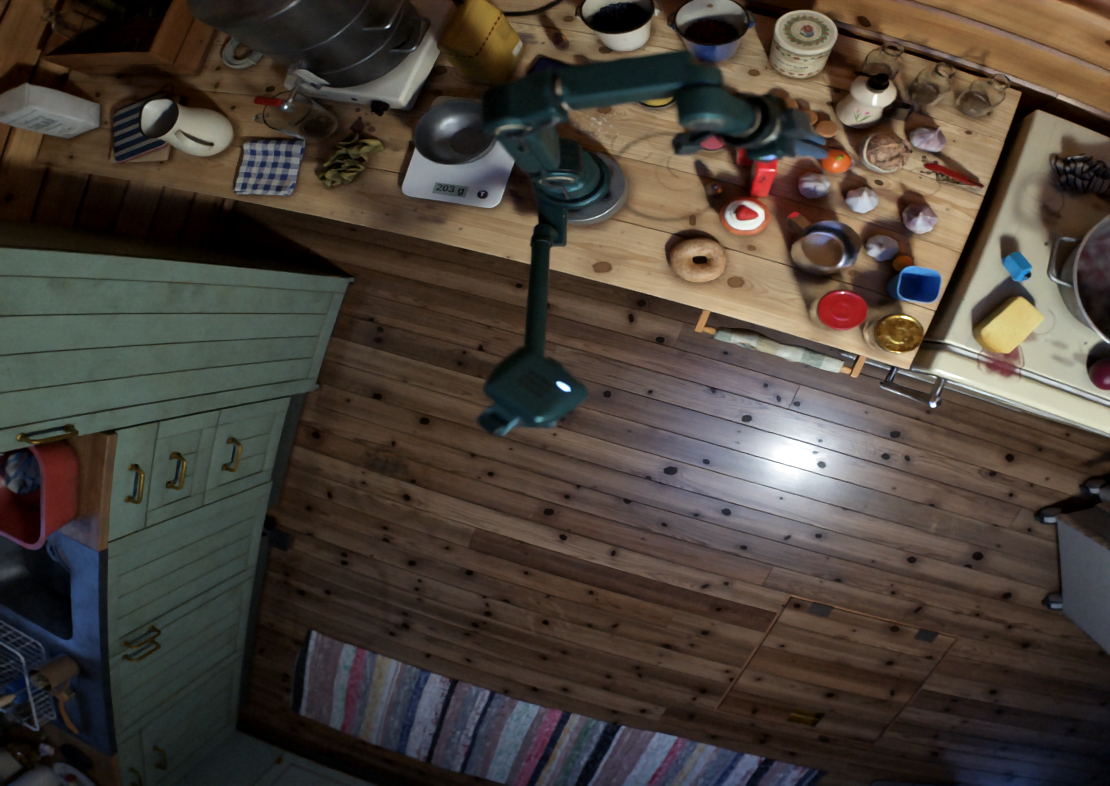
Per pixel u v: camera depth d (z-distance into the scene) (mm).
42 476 1060
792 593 1993
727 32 918
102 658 1323
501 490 2034
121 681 1454
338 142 1070
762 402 1877
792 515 1938
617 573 2048
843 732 2089
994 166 946
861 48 927
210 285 1311
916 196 977
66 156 1143
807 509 1928
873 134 909
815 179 952
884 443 1857
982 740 2037
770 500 1936
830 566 1959
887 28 876
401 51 887
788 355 1122
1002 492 1842
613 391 1922
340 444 2071
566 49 988
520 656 2165
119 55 933
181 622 1679
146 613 1504
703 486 1952
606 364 1908
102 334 1066
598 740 2208
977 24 771
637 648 2102
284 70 1049
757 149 623
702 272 1023
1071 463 1794
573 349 1910
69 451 1157
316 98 1055
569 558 2057
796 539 1953
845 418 1856
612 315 1874
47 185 1240
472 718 2254
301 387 1892
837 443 1875
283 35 727
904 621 1970
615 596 2068
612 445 1958
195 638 1787
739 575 2001
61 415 1038
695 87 521
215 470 1620
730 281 1047
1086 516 1679
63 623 1387
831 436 1873
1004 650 1950
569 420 1958
